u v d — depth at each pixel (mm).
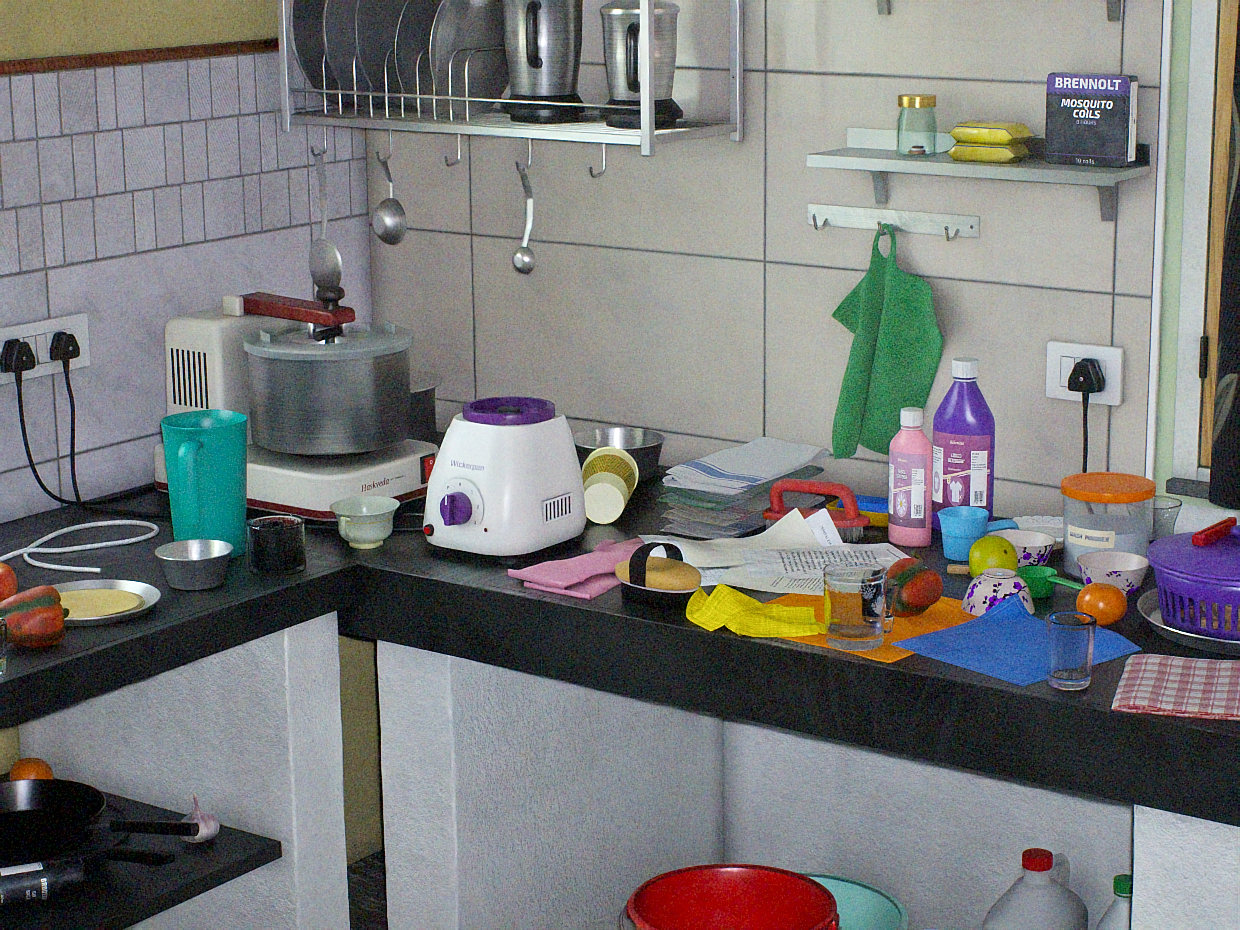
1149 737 2915
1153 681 3021
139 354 4044
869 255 3869
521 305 4292
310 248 4341
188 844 3633
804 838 4169
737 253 4012
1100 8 3568
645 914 3670
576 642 3396
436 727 3622
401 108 4147
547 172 4204
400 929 3747
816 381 3971
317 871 3671
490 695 3671
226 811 3696
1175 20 3514
